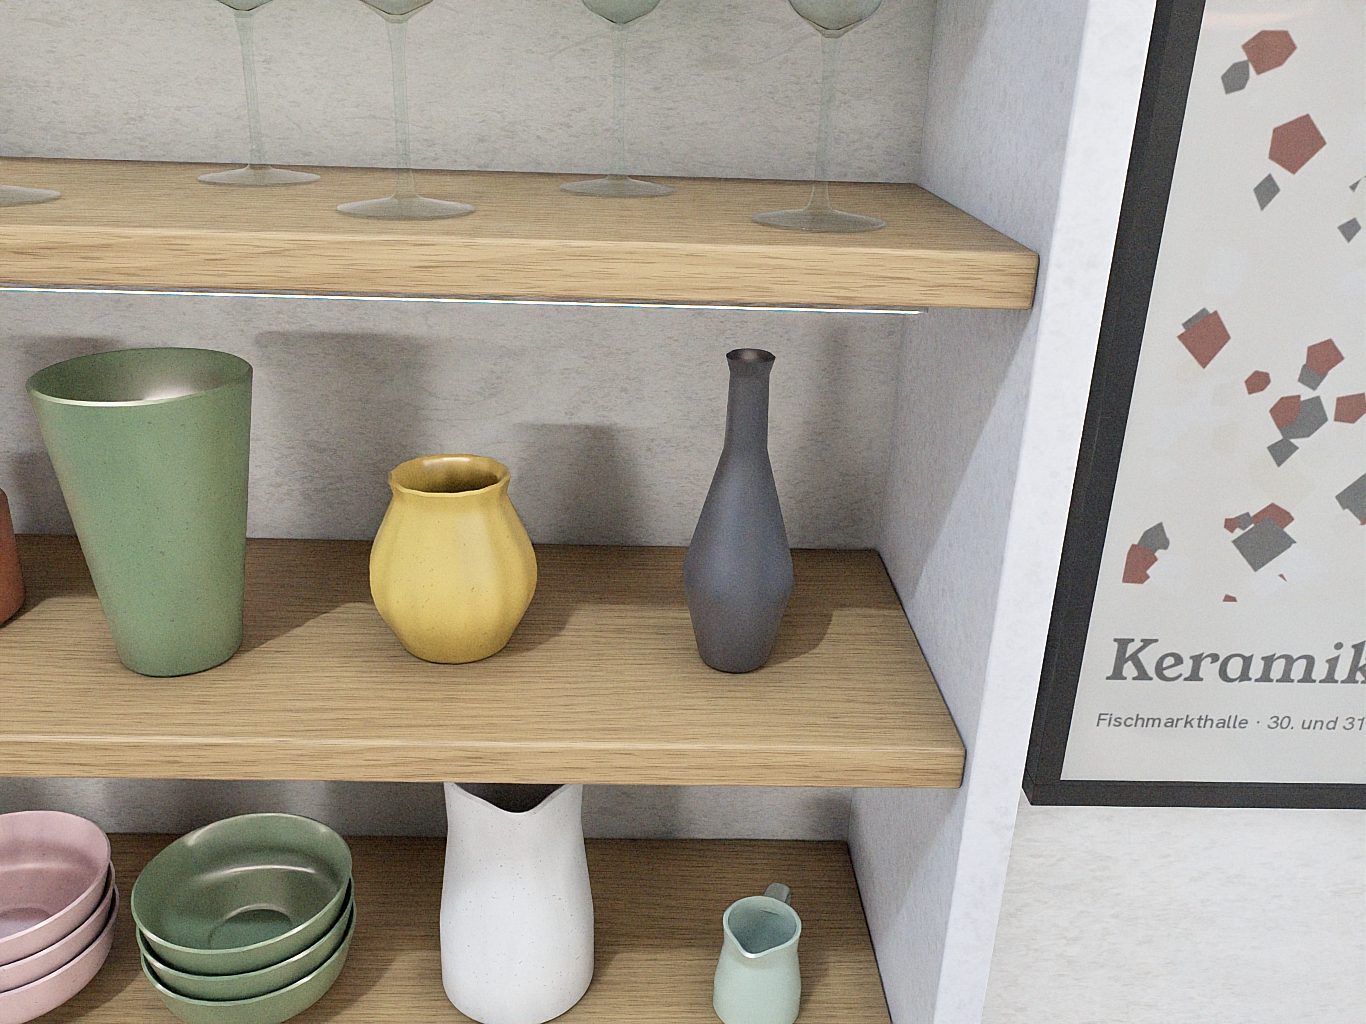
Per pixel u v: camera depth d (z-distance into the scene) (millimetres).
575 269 560
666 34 780
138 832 1013
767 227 610
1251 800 1006
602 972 878
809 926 931
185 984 762
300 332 851
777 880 980
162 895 826
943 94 755
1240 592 938
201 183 700
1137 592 936
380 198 665
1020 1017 1133
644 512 911
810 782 674
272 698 695
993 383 636
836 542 924
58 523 903
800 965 891
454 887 807
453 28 776
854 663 756
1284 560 928
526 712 690
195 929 828
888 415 885
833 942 915
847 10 777
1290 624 950
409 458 889
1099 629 948
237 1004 765
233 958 753
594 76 789
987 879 691
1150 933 1097
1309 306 850
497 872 784
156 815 1007
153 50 777
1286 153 809
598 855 1002
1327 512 913
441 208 637
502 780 669
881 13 778
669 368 867
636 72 789
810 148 810
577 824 812
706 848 1016
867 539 924
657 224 608
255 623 781
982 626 648
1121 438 878
